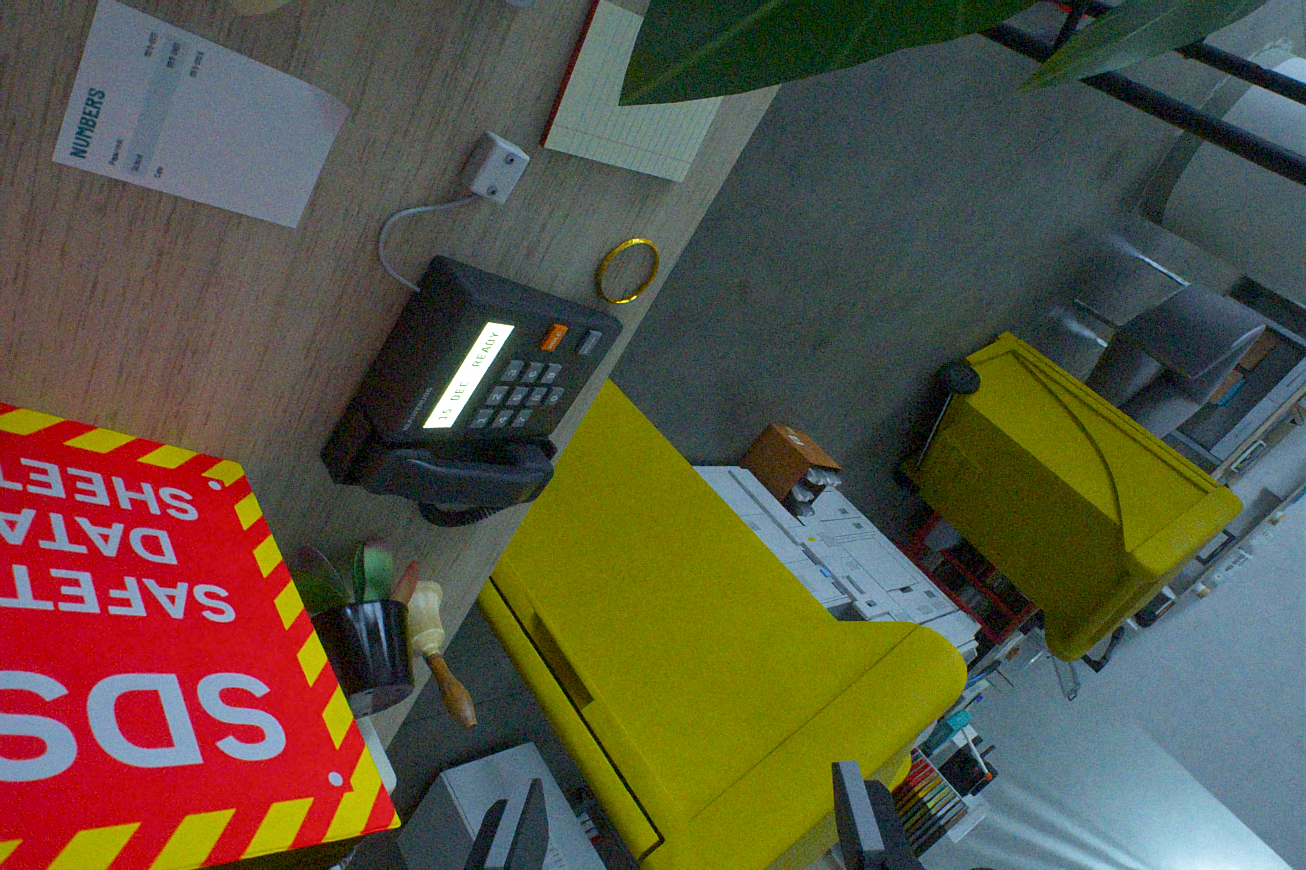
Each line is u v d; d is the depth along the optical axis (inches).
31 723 13.37
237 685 17.16
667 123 24.72
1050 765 389.00
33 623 14.84
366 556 28.69
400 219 21.78
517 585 65.91
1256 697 263.11
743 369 111.19
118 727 14.43
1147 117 134.66
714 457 123.18
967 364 154.39
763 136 83.12
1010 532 152.84
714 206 85.74
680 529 68.49
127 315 19.17
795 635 61.18
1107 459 139.06
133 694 15.18
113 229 17.77
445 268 22.53
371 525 29.26
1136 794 364.74
